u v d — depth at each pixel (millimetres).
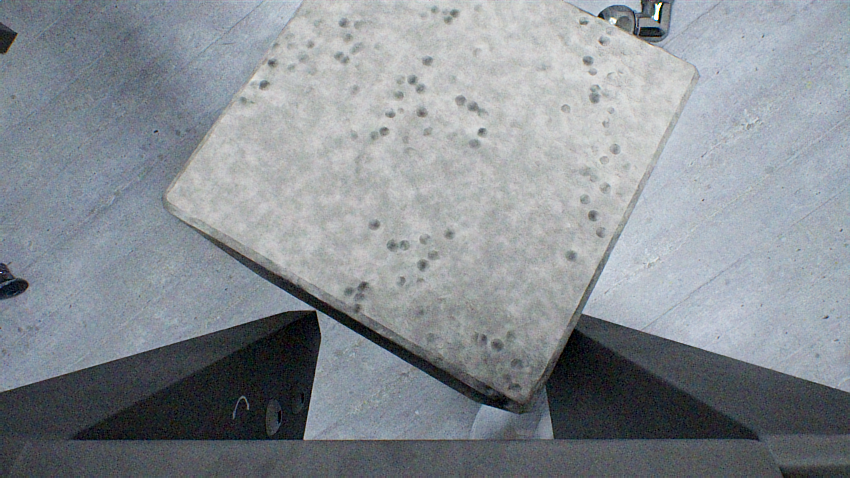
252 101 105
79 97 406
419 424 421
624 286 404
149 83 403
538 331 97
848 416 52
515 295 98
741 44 384
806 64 383
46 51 403
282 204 101
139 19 398
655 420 68
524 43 109
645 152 105
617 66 109
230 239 99
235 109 104
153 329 421
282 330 110
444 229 101
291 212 100
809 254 396
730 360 78
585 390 100
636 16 366
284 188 101
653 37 371
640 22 366
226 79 400
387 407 420
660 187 396
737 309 402
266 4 394
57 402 57
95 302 421
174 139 406
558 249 100
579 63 109
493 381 95
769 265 398
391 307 97
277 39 109
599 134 106
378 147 104
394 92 106
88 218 415
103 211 414
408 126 105
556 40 110
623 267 403
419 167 103
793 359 405
